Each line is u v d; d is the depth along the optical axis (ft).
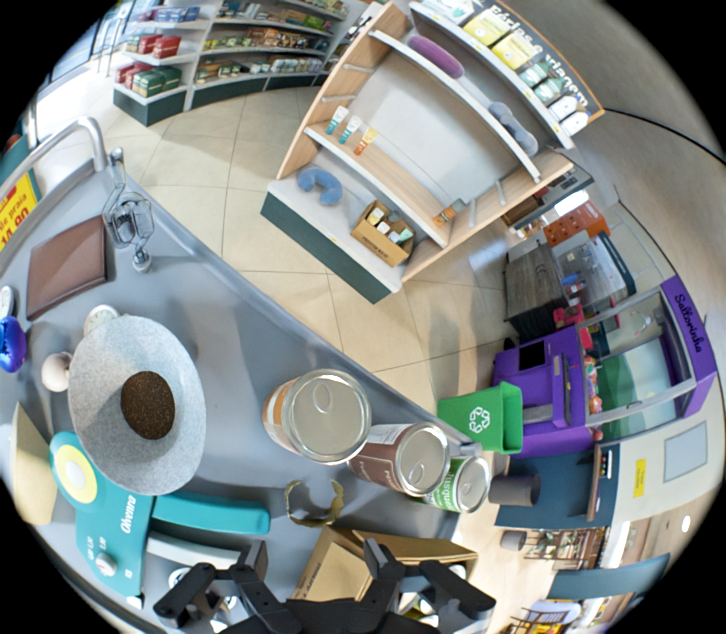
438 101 2.752
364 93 3.016
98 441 0.267
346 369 0.989
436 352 5.621
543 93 1.561
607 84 2.275
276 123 5.599
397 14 1.388
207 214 3.675
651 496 1.411
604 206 13.508
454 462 0.824
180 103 3.517
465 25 1.371
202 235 3.519
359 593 0.366
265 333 0.869
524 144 2.131
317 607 0.166
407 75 2.561
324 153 4.159
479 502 0.750
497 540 4.587
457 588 0.187
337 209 4.251
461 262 7.983
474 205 3.610
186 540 0.420
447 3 1.046
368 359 4.522
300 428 0.539
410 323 5.469
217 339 0.761
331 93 2.534
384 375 4.589
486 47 1.471
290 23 3.648
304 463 0.767
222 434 0.659
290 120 5.999
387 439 0.727
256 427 0.730
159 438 0.439
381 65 2.531
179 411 0.480
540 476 4.456
